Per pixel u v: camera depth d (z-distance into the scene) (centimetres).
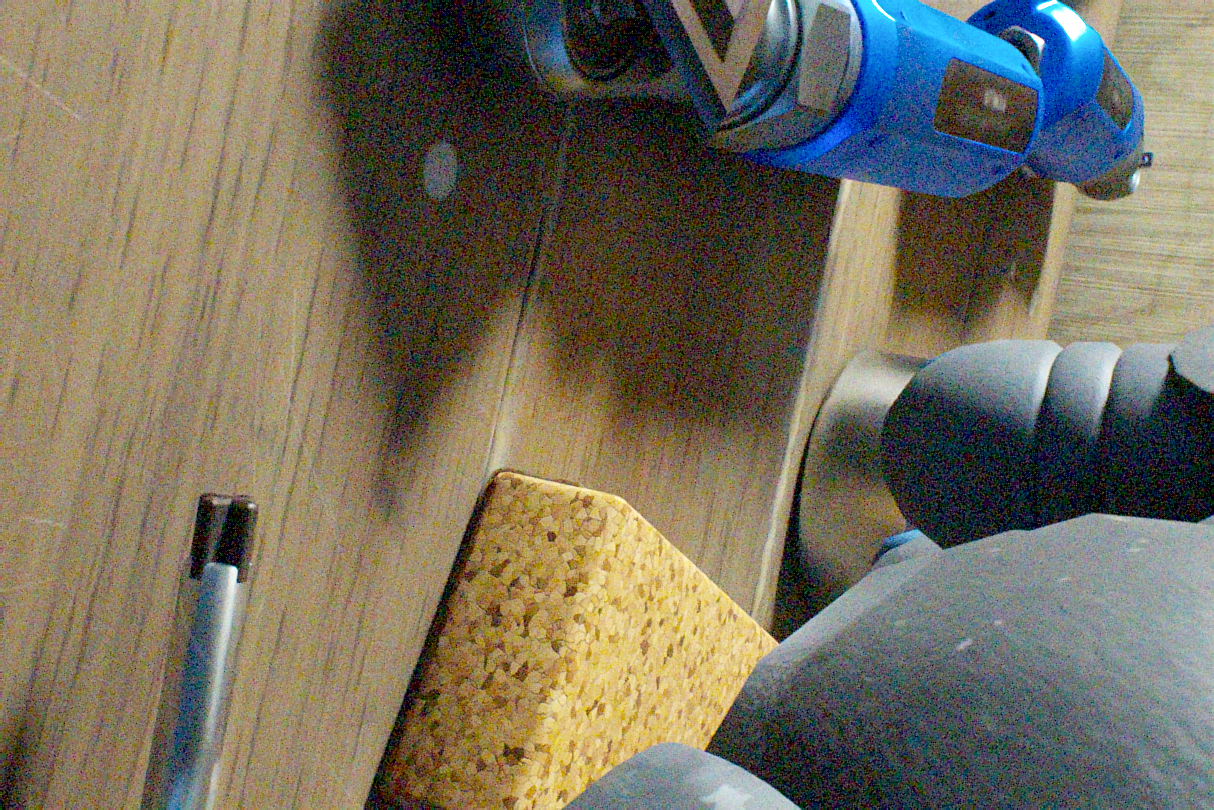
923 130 32.7
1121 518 5.0
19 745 19.0
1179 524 5.1
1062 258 70.4
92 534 19.4
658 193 32.2
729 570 39.7
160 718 18.6
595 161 29.5
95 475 19.2
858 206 43.7
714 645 31.3
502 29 22.9
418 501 25.8
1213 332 12.5
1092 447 12.0
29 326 17.9
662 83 25.5
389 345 24.3
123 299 19.1
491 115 25.8
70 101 17.9
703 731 31.5
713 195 34.7
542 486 27.0
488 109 25.7
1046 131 46.7
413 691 26.6
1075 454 12.0
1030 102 37.8
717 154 34.5
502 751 25.3
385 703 26.0
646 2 22.9
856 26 29.8
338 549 24.0
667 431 34.7
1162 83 70.6
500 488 27.3
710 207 34.7
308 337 22.4
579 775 26.5
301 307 22.2
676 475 35.6
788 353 40.9
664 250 32.9
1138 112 53.6
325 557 23.8
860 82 30.2
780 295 39.6
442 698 26.1
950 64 32.9
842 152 31.3
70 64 17.8
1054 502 12.1
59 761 19.6
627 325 31.9
